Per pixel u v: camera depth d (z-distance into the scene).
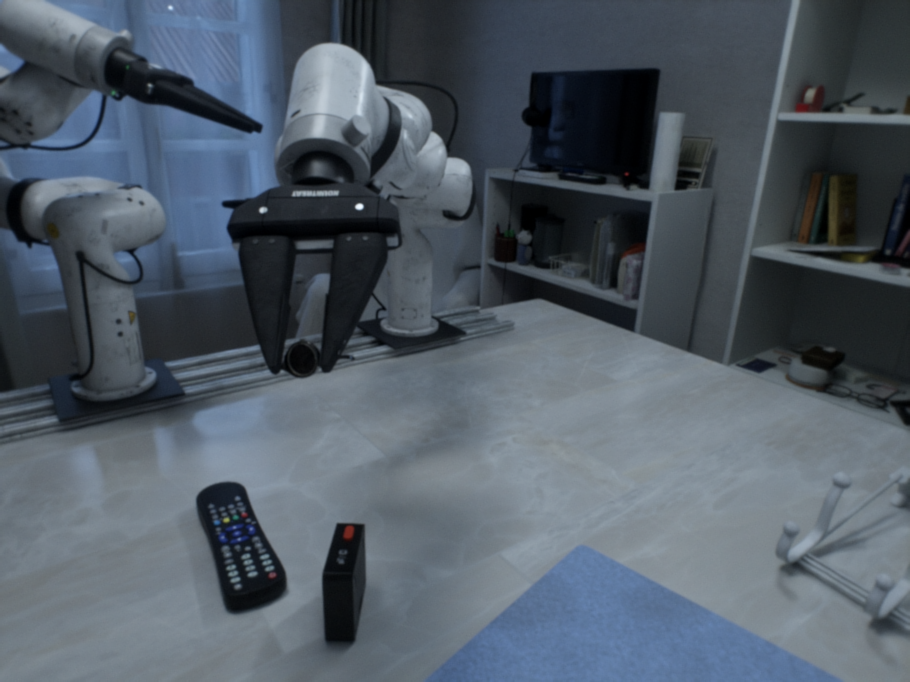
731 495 0.840
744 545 0.742
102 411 0.959
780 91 1.420
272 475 0.851
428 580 0.671
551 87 2.133
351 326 0.438
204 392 1.063
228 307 2.732
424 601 0.642
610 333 1.448
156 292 2.491
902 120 1.250
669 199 1.790
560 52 2.339
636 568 0.699
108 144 2.348
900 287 1.581
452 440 0.956
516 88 2.553
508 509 0.795
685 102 1.979
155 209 1.006
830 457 0.943
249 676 0.552
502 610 0.634
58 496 0.791
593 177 2.010
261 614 0.619
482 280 2.451
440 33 2.871
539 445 0.950
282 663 0.565
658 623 0.619
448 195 1.133
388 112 0.589
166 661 0.564
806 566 0.698
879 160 1.566
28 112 0.779
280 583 0.635
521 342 1.373
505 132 2.652
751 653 0.588
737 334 1.631
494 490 0.834
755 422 1.045
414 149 0.628
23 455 0.879
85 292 0.917
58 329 2.394
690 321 2.055
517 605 0.636
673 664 0.573
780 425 1.037
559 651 0.583
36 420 0.934
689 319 2.048
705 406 1.097
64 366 2.444
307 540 0.726
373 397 1.089
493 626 0.609
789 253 1.502
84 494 0.797
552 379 1.187
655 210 1.772
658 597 0.652
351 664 0.567
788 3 1.691
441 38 2.872
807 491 0.855
